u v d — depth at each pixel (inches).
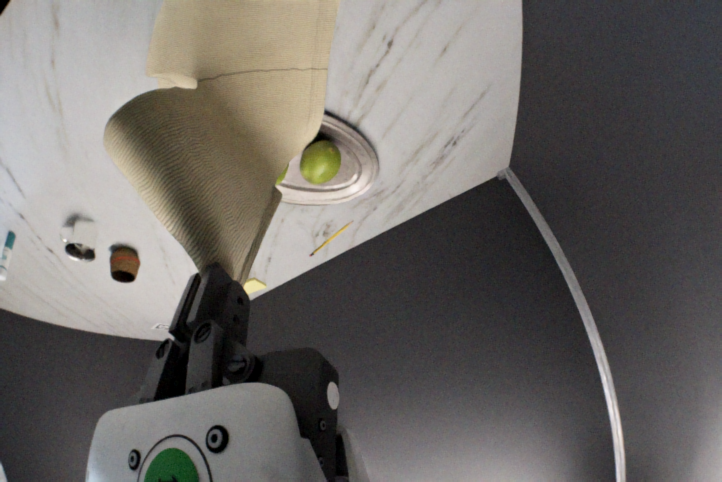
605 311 13.41
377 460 19.80
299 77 9.11
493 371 18.81
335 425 2.19
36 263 8.04
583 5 3.98
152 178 3.52
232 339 2.89
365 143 14.22
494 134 17.43
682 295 5.07
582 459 11.94
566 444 13.45
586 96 7.78
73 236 8.34
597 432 12.34
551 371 16.61
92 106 5.14
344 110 12.24
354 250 27.41
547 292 18.76
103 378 20.57
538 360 17.44
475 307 21.10
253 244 6.42
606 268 12.20
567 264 17.92
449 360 20.63
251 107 9.15
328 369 2.48
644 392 8.15
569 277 17.57
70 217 8.43
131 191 10.36
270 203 8.65
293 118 10.77
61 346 15.28
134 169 3.35
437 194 23.38
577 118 9.45
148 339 32.64
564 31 6.19
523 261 20.40
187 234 3.93
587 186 11.53
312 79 9.51
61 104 3.67
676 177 4.27
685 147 3.20
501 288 20.62
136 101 3.09
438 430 18.89
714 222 2.58
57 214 7.45
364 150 14.77
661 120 3.93
